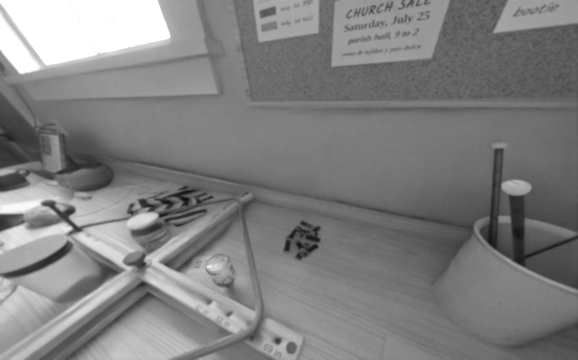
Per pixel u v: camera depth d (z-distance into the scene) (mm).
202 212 576
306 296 340
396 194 449
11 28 791
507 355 257
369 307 319
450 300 289
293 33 334
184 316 316
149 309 328
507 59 254
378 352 264
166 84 522
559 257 250
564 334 276
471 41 258
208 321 292
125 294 336
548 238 254
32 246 308
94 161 1047
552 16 220
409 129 359
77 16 624
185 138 655
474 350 263
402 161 399
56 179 686
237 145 571
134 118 711
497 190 256
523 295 204
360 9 283
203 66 442
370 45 301
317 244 453
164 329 300
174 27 413
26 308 337
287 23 330
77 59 749
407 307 317
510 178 339
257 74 407
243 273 387
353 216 497
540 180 323
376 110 363
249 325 263
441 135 344
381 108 358
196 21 386
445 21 257
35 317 323
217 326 285
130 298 329
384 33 287
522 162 319
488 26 245
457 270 274
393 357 251
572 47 228
